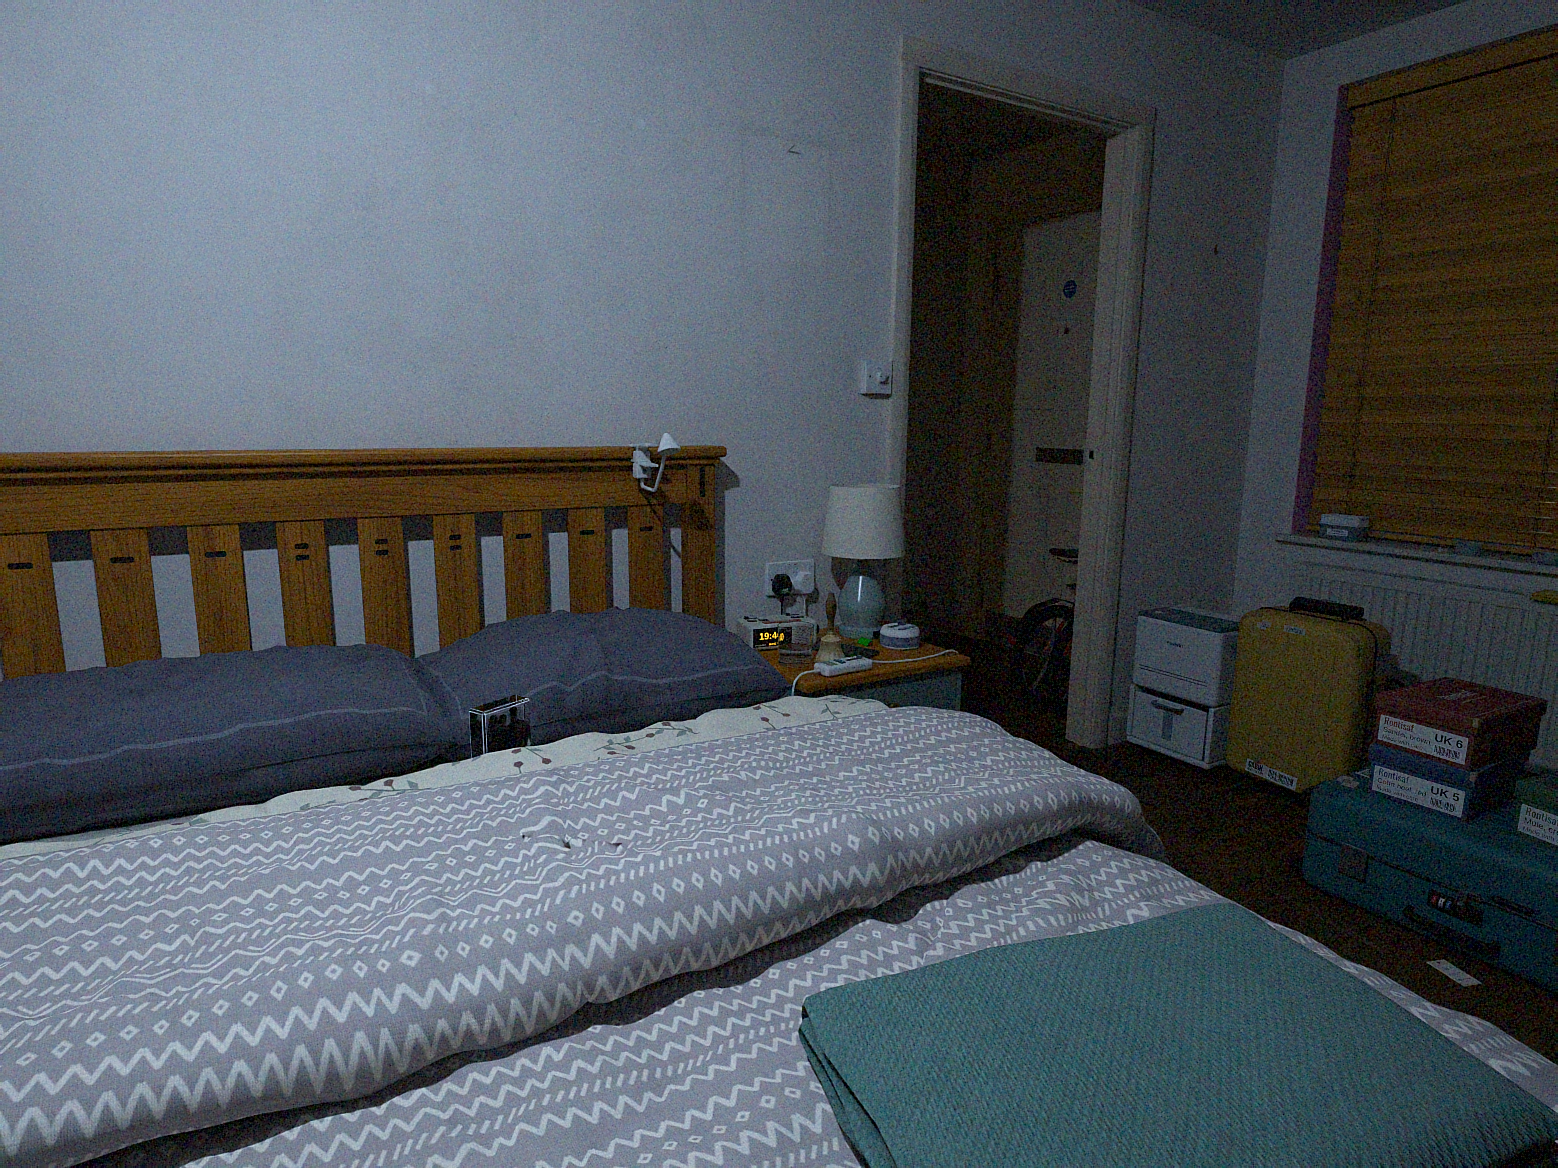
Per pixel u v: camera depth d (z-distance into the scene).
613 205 1.971
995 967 0.752
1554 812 1.817
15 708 1.264
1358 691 2.397
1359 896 2.059
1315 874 2.143
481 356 1.880
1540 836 1.842
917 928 0.925
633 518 2.046
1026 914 0.932
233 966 0.728
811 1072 0.707
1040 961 0.758
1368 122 2.926
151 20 1.517
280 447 1.718
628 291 2.019
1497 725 1.935
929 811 0.987
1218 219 3.019
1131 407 2.916
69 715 1.237
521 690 1.468
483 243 1.847
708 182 2.075
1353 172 2.988
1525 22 2.499
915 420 4.449
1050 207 3.971
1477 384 2.735
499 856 0.897
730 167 2.097
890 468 2.453
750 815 0.985
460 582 1.871
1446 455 2.819
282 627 1.768
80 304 1.530
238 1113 0.630
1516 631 2.550
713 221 2.096
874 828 0.941
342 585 1.812
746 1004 0.812
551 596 2.039
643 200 2.004
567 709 1.493
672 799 1.013
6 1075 0.603
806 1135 0.643
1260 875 2.237
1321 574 3.006
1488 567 2.689
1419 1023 0.691
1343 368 3.077
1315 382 3.123
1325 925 2.015
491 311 1.876
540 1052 0.729
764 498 2.284
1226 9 2.695
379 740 1.336
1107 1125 0.583
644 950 0.792
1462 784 1.929
